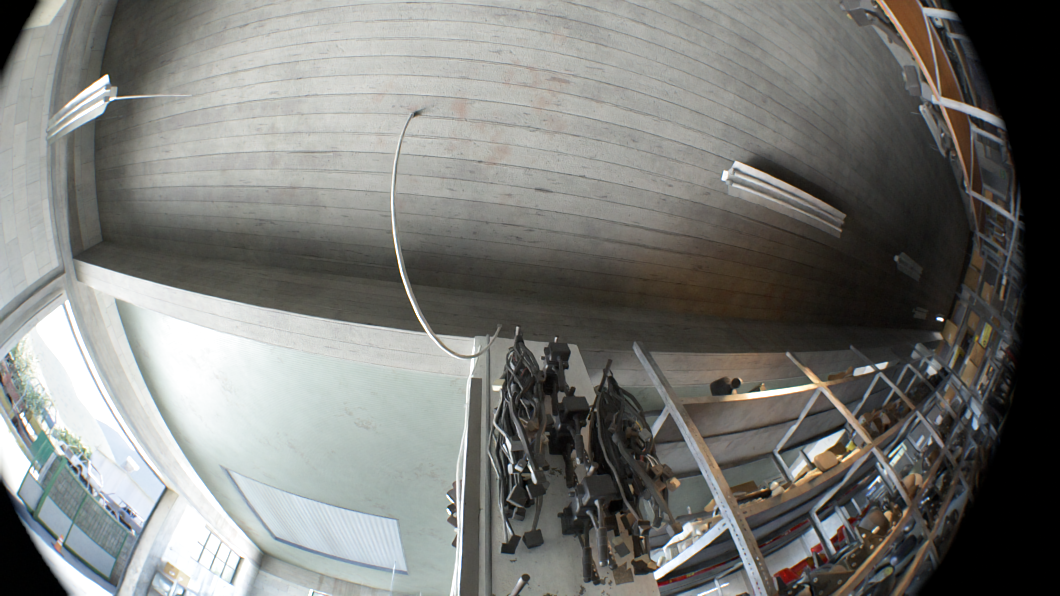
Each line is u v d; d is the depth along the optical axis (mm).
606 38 1429
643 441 768
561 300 2043
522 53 1477
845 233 1850
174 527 2158
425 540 3256
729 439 1281
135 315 2057
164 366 2280
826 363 1791
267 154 1634
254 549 4004
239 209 1759
